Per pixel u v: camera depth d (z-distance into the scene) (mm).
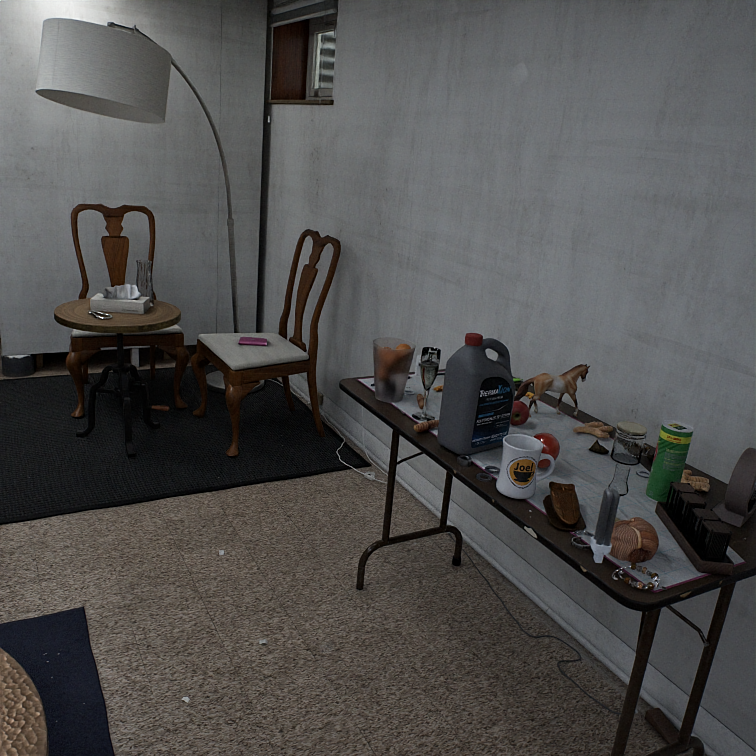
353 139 3350
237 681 1958
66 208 3854
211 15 3884
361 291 3404
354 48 3270
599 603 2189
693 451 1848
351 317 3520
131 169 3947
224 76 4020
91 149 3818
